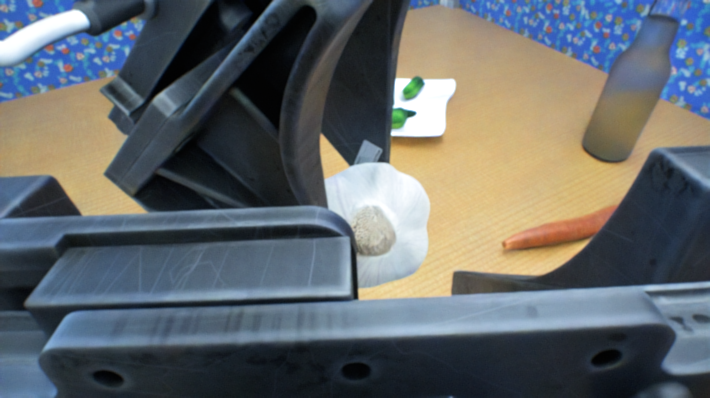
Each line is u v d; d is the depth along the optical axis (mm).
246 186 133
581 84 623
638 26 586
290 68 97
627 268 61
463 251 385
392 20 156
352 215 170
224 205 145
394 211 179
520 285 97
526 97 595
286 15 69
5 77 591
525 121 548
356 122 189
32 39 80
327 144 513
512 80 634
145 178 118
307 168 112
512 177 463
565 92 605
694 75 545
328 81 98
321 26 69
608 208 390
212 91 87
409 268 187
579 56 682
